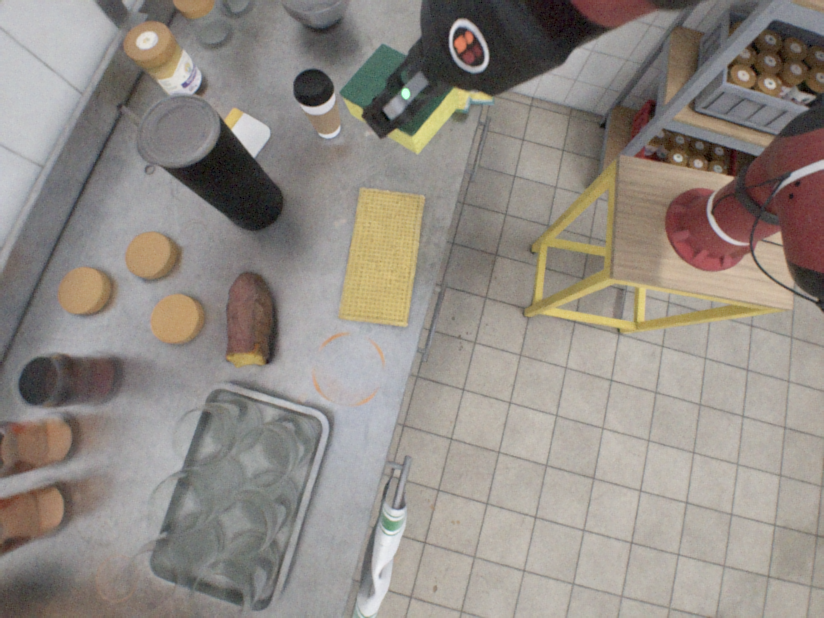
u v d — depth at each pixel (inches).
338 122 23.05
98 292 21.23
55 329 21.39
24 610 18.32
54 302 21.72
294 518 19.27
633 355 54.54
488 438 52.05
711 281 29.36
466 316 55.52
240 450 20.01
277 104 24.54
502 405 52.97
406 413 52.65
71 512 19.38
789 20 27.33
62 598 18.49
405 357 21.26
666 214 30.34
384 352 21.30
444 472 51.10
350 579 18.91
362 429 20.44
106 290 21.56
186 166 15.28
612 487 50.81
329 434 20.37
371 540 25.71
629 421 52.62
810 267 16.86
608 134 57.02
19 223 20.24
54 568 18.79
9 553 18.88
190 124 15.45
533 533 49.57
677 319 41.89
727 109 38.91
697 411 52.95
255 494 19.56
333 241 22.62
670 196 30.84
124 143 23.90
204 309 21.71
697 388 53.62
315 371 21.05
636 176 31.17
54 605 18.41
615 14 5.26
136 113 24.37
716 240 27.27
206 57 25.30
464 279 56.67
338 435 20.37
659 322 45.19
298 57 25.32
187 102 15.65
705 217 27.32
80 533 19.17
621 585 48.25
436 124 12.56
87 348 21.18
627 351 54.65
